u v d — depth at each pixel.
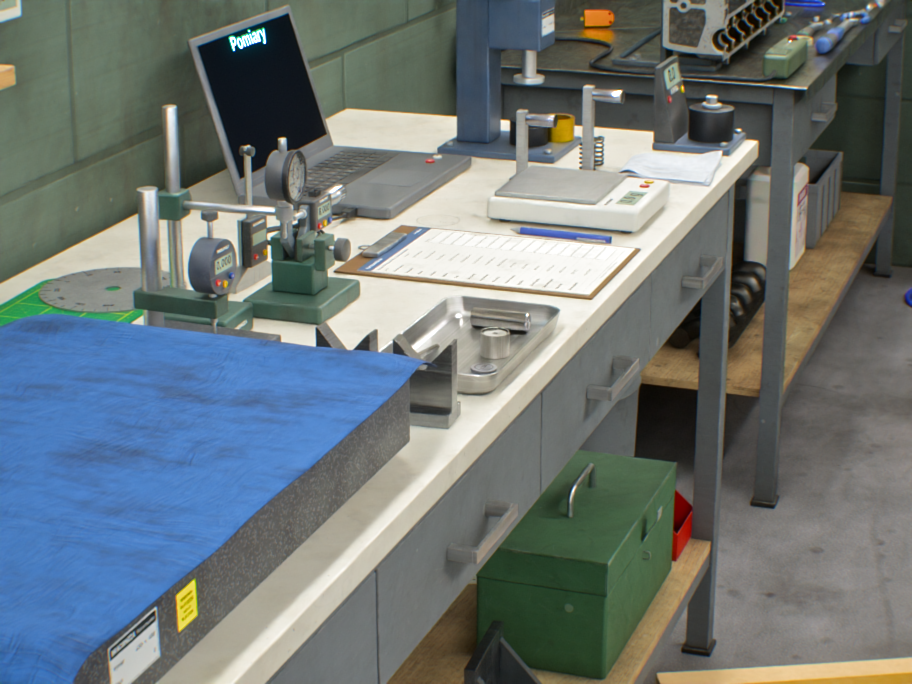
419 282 2.327
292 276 2.204
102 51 2.543
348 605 1.670
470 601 3.019
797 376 4.054
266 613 1.491
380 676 1.766
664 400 4.499
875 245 5.547
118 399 1.680
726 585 3.562
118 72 2.591
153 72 2.684
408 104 3.635
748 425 4.342
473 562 1.901
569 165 2.897
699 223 2.852
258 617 1.485
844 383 4.603
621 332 2.474
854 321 5.058
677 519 3.259
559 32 4.159
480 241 2.482
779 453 4.181
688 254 2.801
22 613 1.277
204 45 2.649
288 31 2.887
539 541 2.782
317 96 2.935
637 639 2.893
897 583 3.557
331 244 2.204
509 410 1.949
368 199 2.635
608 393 2.334
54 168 2.463
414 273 2.347
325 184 2.712
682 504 3.247
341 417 1.636
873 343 4.886
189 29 2.771
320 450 1.565
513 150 2.940
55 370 1.752
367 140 3.063
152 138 2.706
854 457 4.155
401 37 3.562
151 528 1.418
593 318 2.217
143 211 1.958
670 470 3.034
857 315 5.107
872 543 3.729
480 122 2.974
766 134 3.710
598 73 3.719
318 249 2.190
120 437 1.594
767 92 3.643
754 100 3.657
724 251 3.050
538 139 2.960
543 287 2.291
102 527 1.420
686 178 2.800
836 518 3.847
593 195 2.553
